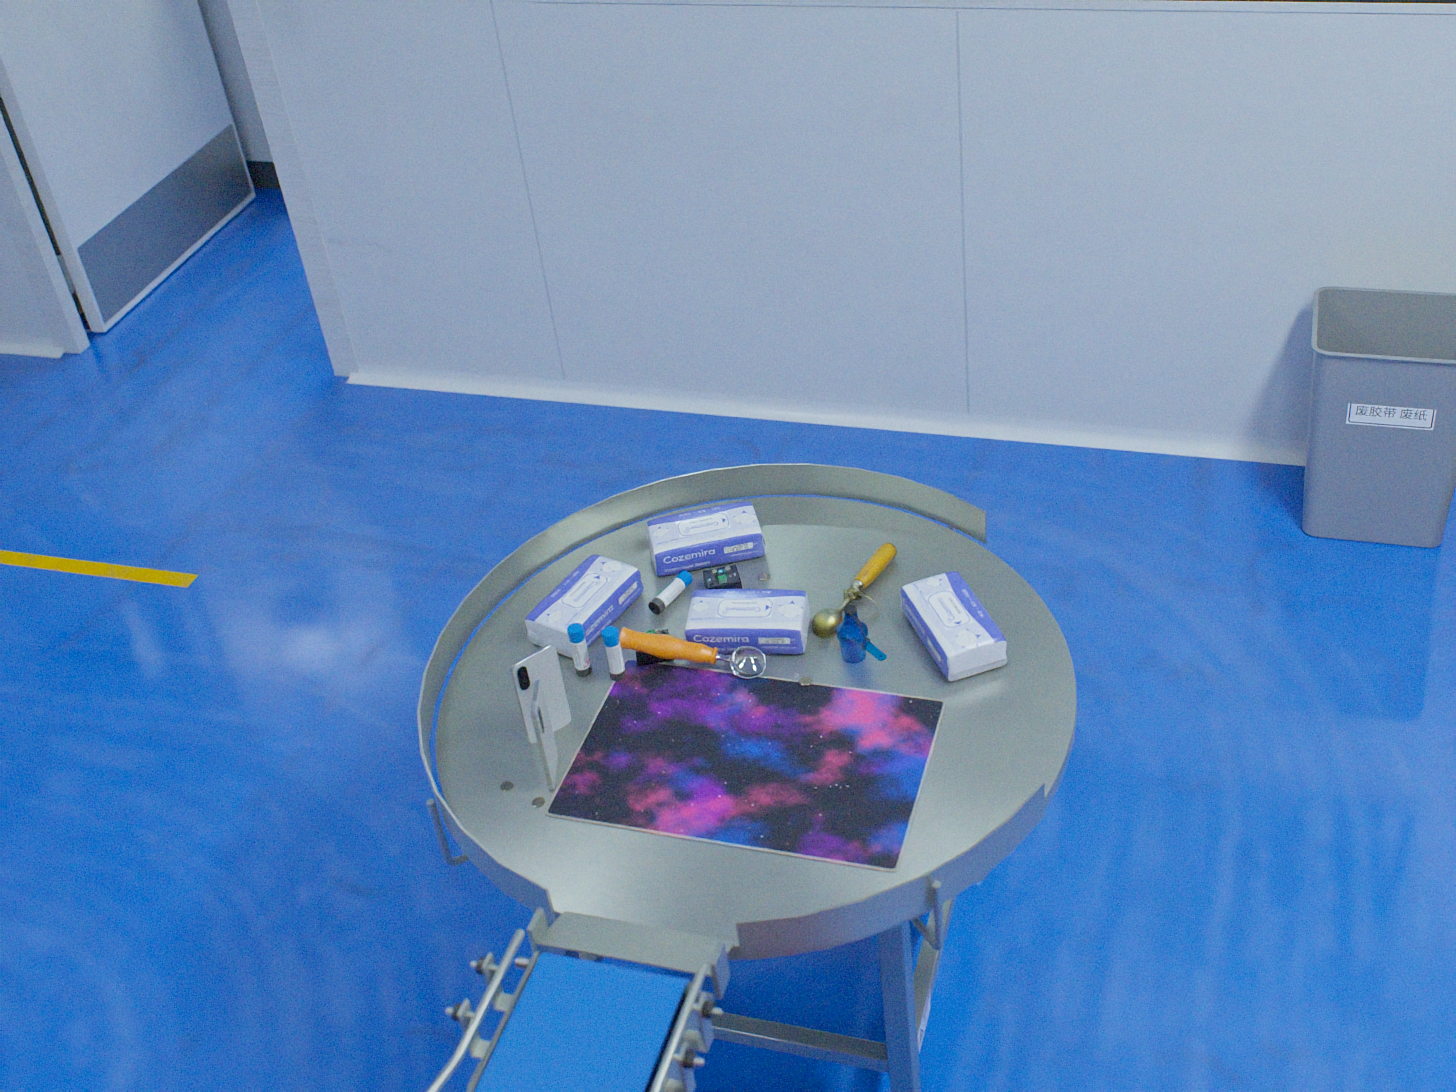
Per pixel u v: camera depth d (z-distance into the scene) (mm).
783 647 2596
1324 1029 2745
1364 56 3465
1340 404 3574
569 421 4507
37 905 3226
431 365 4701
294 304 5219
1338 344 3793
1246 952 2884
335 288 4632
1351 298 3722
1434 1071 2663
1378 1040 2719
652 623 2705
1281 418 4023
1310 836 3085
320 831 3322
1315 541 3797
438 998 2957
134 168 5248
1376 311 3722
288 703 3651
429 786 3399
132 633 3907
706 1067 2790
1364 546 3767
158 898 3213
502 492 4254
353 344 4739
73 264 5029
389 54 4139
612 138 4098
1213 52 3550
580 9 3917
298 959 3058
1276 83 3550
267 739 3560
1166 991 2833
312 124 4330
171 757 3541
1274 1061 2704
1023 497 4037
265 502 4313
